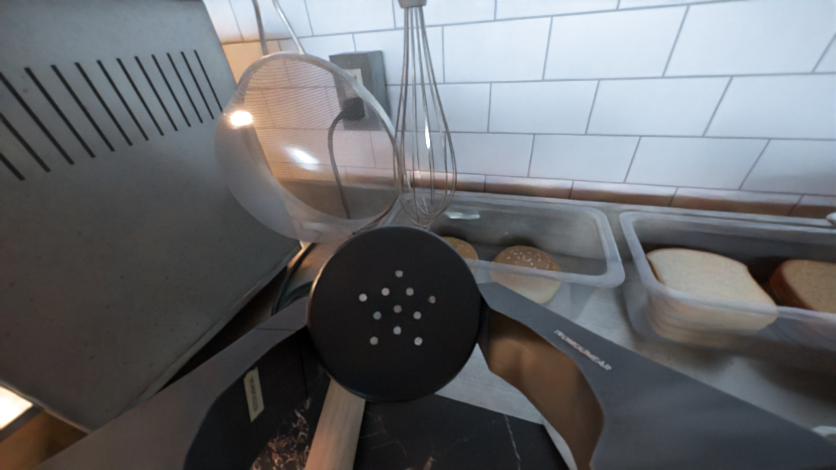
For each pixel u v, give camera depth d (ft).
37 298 0.797
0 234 0.726
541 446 0.944
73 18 0.793
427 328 0.317
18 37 0.713
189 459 0.178
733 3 1.132
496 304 0.330
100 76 0.857
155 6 0.957
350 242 0.328
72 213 0.839
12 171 0.730
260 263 1.498
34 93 0.747
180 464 0.169
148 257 1.029
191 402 0.214
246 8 1.693
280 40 1.744
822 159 1.319
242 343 0.282
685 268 1.251
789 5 1.094
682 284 1.181
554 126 1.568
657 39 1.255
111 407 0.984
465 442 0.968
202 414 0.203
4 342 0.753
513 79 1.500
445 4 1.404
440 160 1.880
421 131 1.809
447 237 1.635
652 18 1.222
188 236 1.148
